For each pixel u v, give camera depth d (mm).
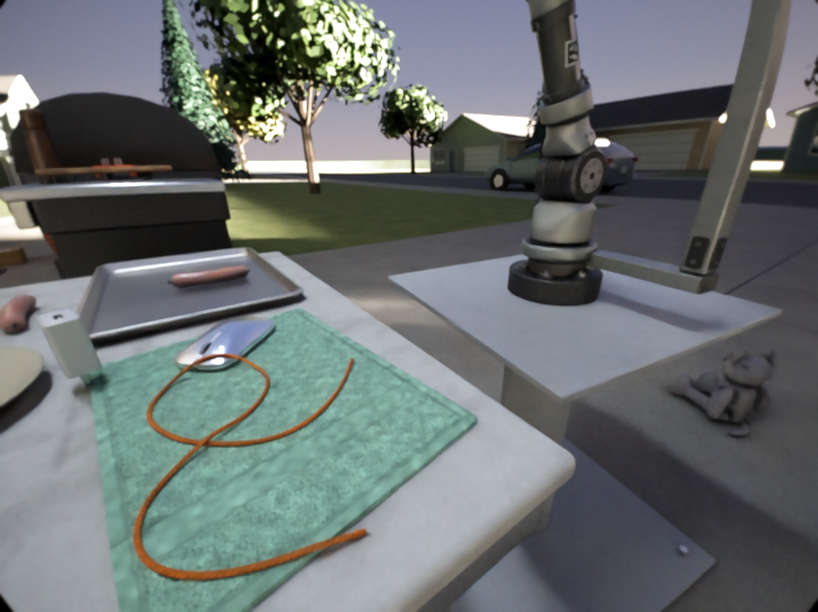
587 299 616
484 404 296
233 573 172
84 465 245
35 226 957
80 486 228
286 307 508
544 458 242
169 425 274
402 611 167
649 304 614
